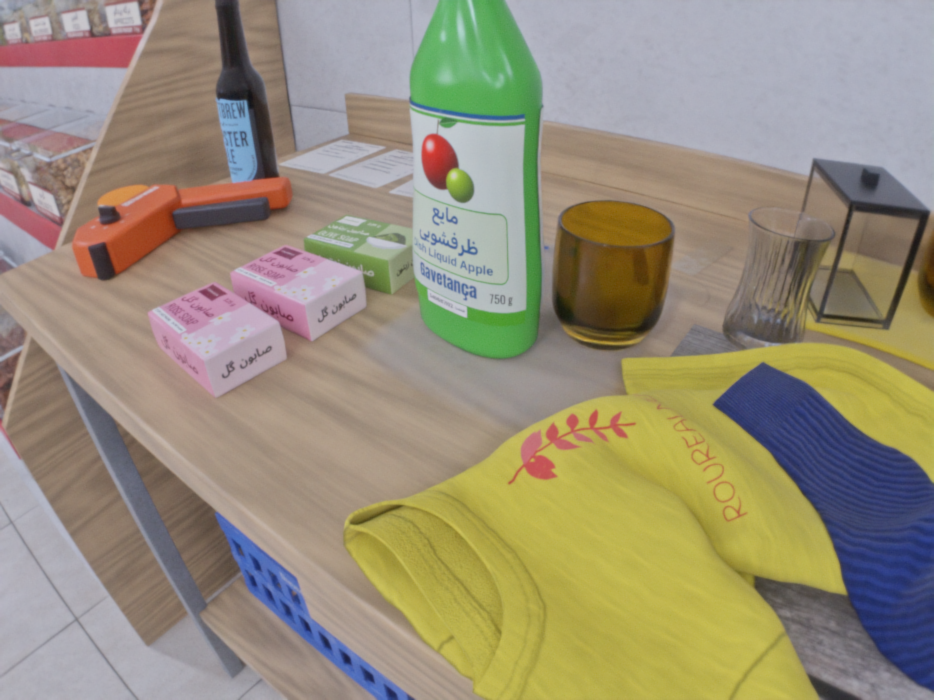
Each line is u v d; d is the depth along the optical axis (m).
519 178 0.344
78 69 0.962
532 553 0.278
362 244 0.500
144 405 0.389
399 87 0.819
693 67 0.569
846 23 0.459
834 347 0.352
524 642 0.237
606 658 0.231
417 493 0.323
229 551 1.206
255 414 0.379
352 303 0.464
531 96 0.322
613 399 0.321
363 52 0.827
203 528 1.128
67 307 0.503
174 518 1.062
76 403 0.675
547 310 0.466
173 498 1.047
